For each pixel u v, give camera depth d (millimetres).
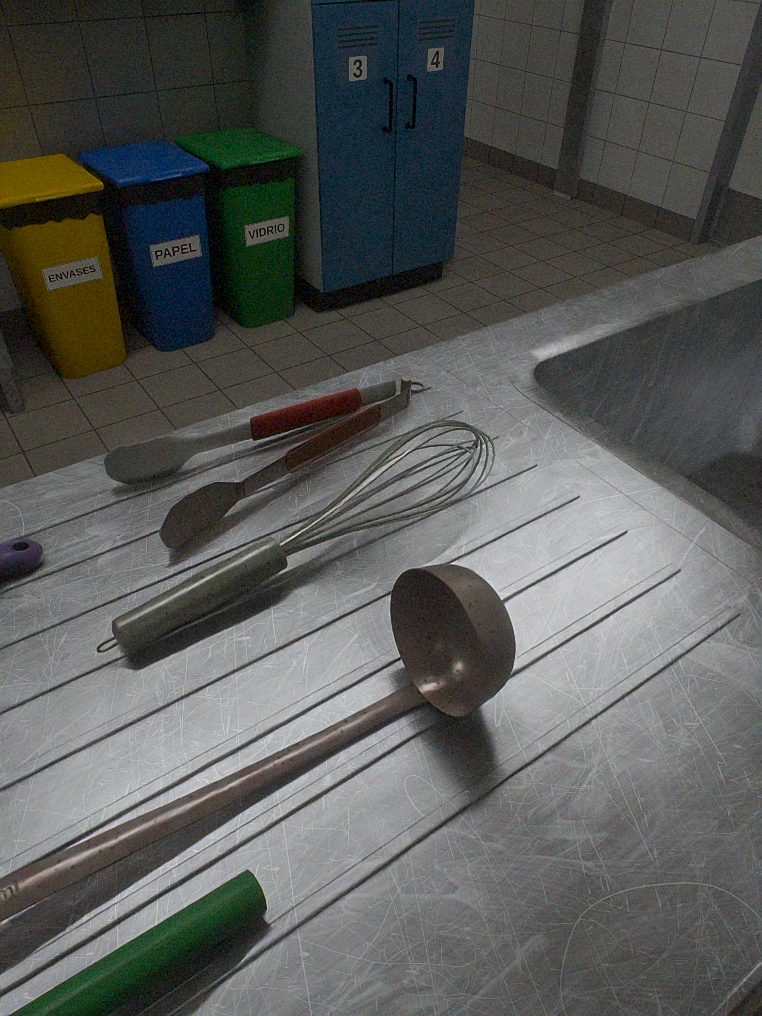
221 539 486
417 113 2383
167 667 407
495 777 357
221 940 302
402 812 345
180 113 2400
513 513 511
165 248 2212
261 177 2251
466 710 367
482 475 515
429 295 2807
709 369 870
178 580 457
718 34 2841
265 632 427
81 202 1996
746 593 456
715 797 353
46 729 376
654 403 837
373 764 364
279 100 2343
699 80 2968
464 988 290
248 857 328
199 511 488
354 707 389
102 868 311
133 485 528
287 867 325
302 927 307
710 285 808
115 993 264
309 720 382
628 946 303
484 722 383
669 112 3124
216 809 337
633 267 3043
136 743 371
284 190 2328
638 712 389
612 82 3297
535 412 609
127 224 2126
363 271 2615
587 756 369
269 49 2280
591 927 308
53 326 2163
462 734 377
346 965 296
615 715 387
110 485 528
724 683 404
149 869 324
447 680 397
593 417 777
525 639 426
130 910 309
